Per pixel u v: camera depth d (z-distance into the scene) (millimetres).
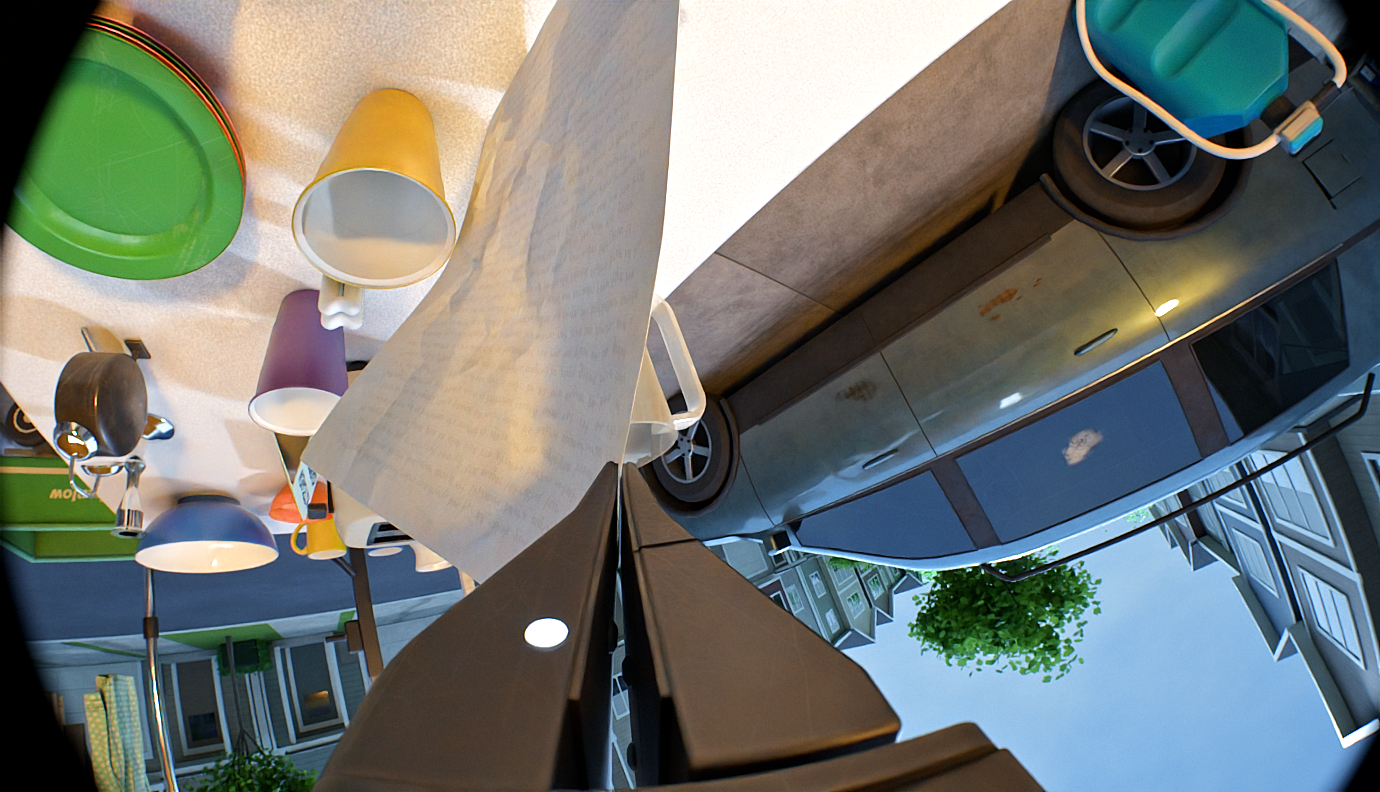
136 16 94
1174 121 828
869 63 330
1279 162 844
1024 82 1242
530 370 153
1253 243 944
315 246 194
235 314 294
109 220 153
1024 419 1530
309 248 189
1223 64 648
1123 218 1264
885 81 353
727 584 55
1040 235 1452
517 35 226
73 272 164
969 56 1100
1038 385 1472
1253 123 887
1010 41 1065
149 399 303
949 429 1693
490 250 206
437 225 244
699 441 2677
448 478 142
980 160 1609
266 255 269
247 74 160
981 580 5699
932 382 1728
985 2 287
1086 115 1306
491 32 217
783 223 1627
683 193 412
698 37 271
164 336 263
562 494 124
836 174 1463
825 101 359
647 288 106
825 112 371
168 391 312
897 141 1388
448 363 177
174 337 271
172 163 159
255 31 144
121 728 404
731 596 53
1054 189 1389
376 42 189
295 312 299
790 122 371
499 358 165
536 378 150
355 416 177
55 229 123
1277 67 533
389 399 177
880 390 1875
